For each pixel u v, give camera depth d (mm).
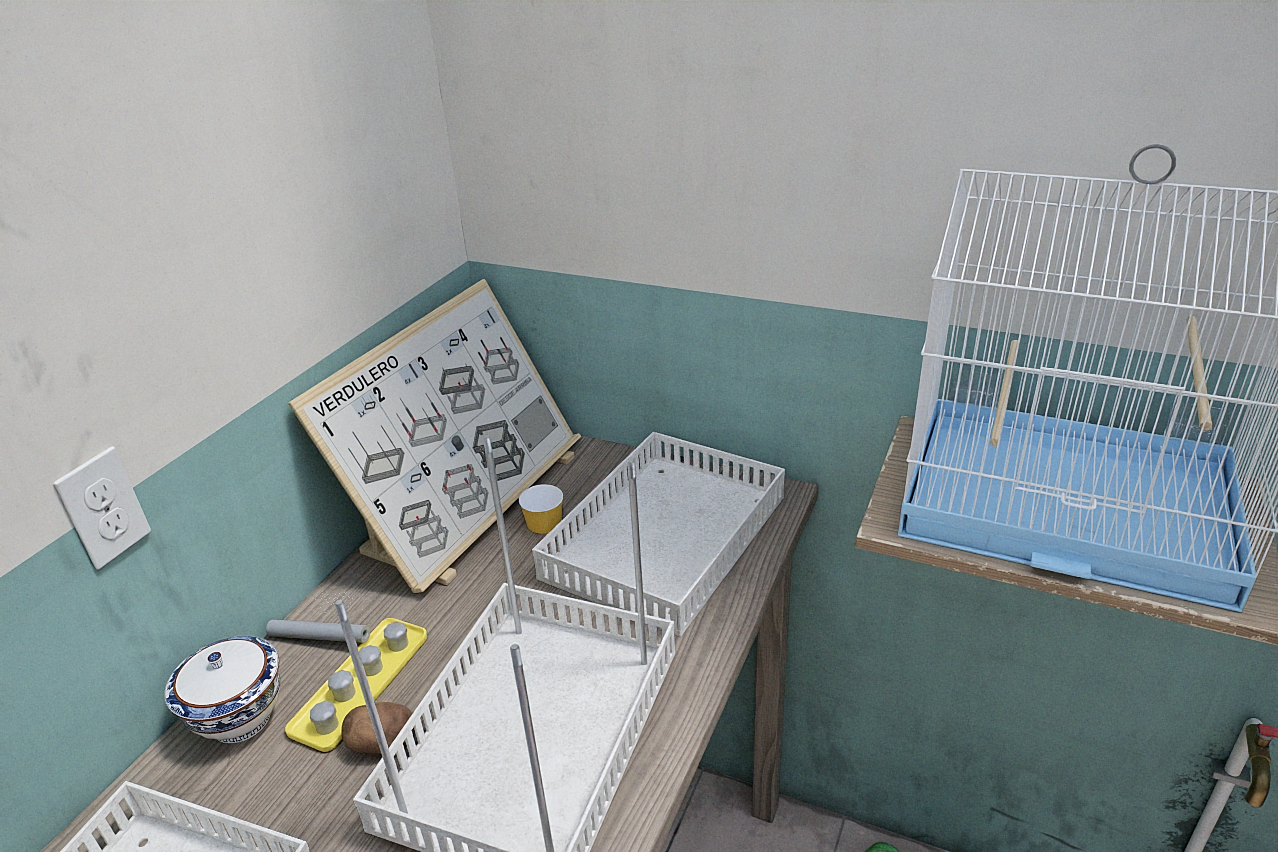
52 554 904
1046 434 1177
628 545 1303
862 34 1053
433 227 1374
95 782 999
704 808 1832
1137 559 951
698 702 1062
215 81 977
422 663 1138
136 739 1040
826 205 1176
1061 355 1149
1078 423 1157
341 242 1198
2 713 886
